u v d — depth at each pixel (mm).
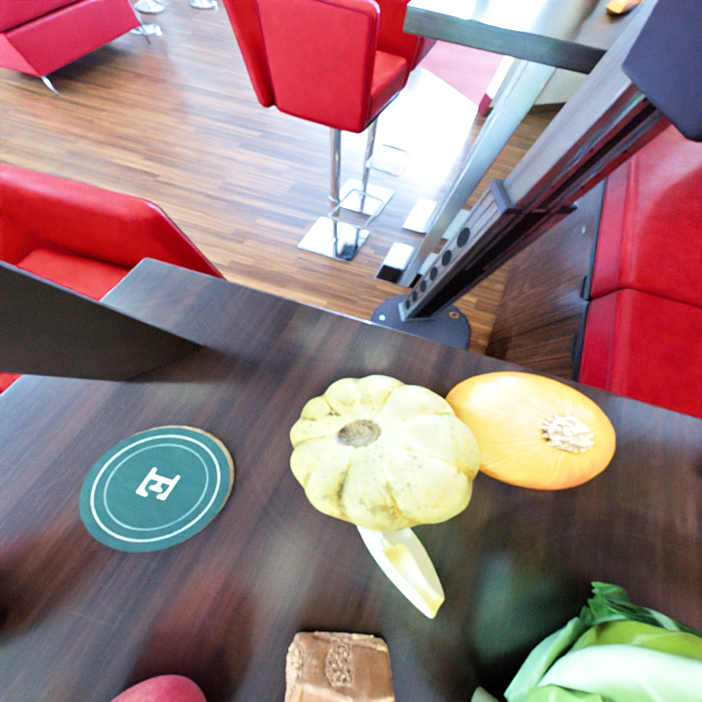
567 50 405
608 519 152
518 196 423
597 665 81
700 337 601
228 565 133
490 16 412
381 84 687
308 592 131
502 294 1463
